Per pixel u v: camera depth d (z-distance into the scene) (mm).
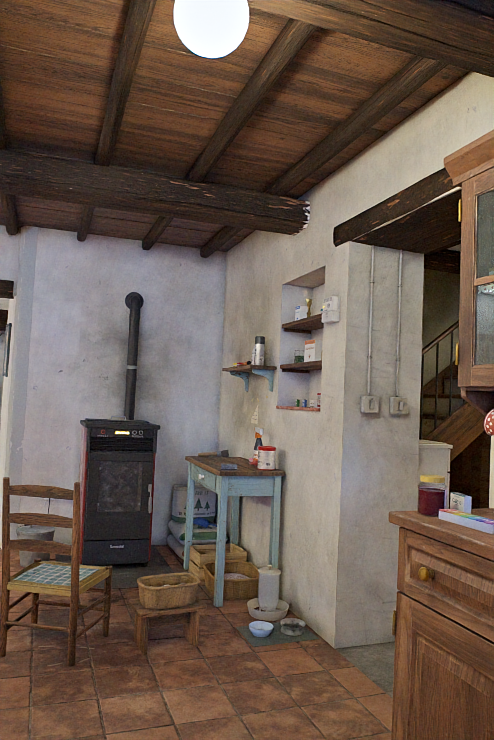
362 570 2853
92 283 4514
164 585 2776
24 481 4292
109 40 2026
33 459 4319
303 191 3417
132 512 3902
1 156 2810
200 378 4781
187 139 2788
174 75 2235
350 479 2848
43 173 2868
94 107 2510
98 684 2327
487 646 1236
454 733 1312
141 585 2669
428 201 2304
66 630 2485
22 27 1968
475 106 2069
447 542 1361
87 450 3828
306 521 3158
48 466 4354
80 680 2352
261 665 2568
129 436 3925
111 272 4566
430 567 1434
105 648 2665
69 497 2482
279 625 3037
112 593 3420
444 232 2675
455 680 1322
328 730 2068
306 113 2486
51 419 4373
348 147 2797
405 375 2976
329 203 3129
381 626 2878
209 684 2375
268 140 2760
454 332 5666
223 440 4661
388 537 2909
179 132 2717
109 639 2767
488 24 1526
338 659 2662
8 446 4279
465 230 1658
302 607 3140
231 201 3203
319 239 3218
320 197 3240
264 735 2020
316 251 3245
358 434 2870
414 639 1482
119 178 2995
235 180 3294
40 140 2870
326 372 3044
